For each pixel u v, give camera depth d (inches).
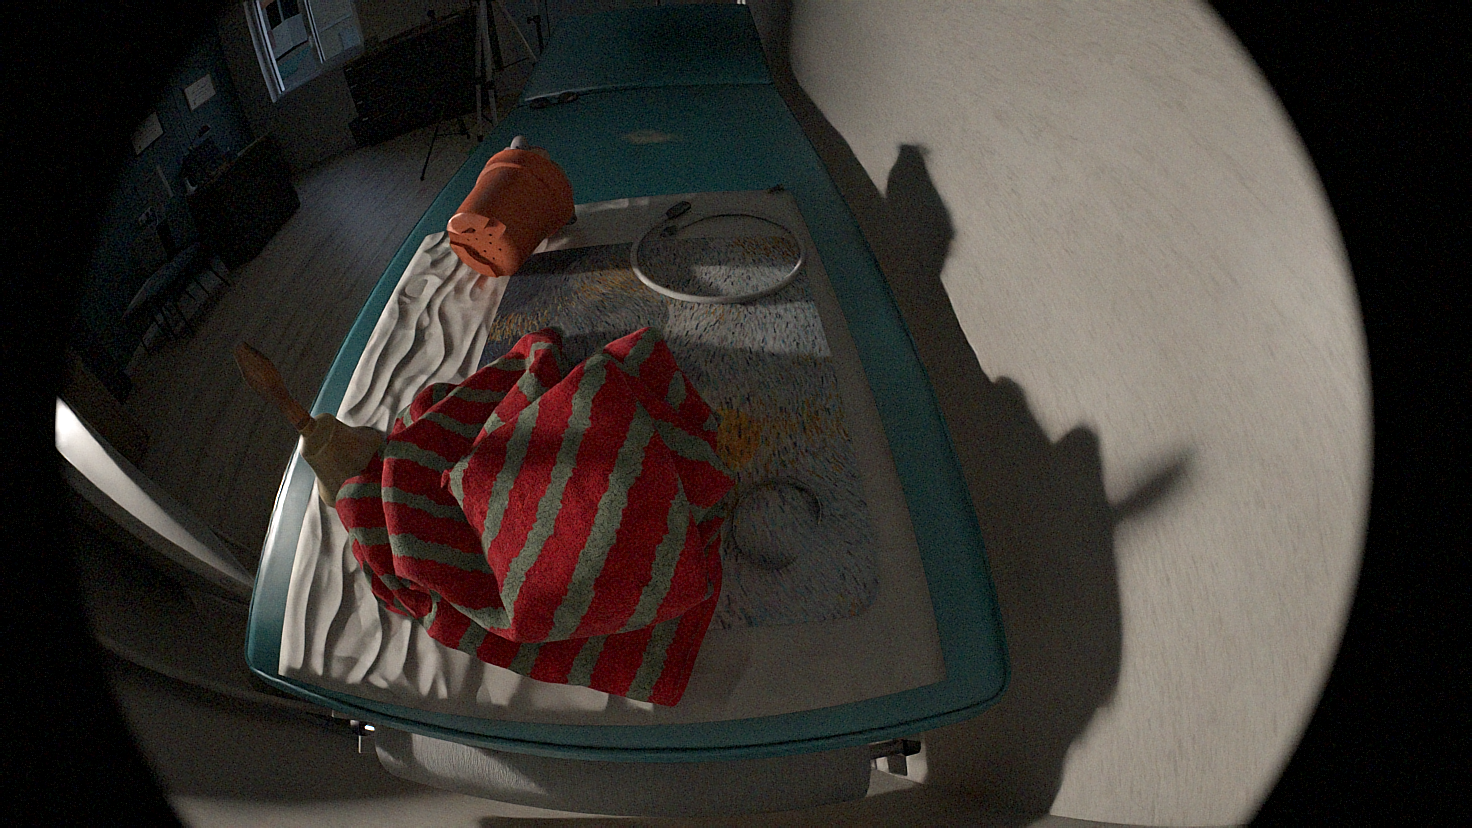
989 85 11.09
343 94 99.60
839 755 13.42
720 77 34.77
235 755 8.84
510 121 30.82
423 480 10.33
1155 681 6.50
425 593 9.56
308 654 9.20
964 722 15.65
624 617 8.54
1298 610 2.81
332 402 14.54
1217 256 4.85
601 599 8.30
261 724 16.25
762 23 47.36
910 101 17.00
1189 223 5.39
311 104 96.69
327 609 10.06
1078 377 10.32
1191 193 5.05
